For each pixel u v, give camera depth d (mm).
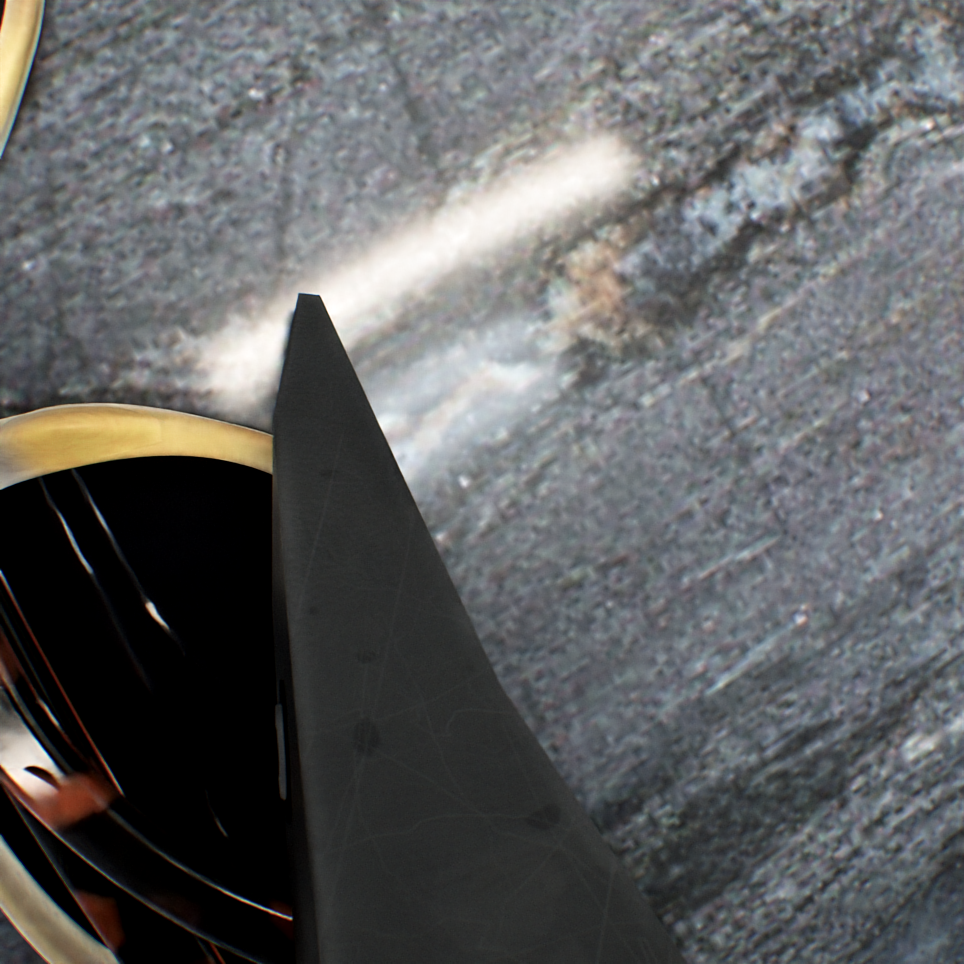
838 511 114
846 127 112
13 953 106
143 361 104
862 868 118
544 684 111
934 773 118
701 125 110
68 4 101
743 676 114
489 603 110
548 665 111
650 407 111
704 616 113
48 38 101
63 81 101
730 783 115
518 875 54
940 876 119
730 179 111
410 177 106
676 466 112
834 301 113
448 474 109
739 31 110
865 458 114
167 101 103
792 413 113
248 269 105
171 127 103
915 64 112
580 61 108
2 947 106
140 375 104
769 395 113
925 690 117
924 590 116
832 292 113
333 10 104
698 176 110
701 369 111
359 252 106
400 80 106
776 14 110
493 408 109
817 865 117
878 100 112
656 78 109
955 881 120
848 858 117
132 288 104
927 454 115
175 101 103
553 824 57
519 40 107
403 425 108
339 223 106
